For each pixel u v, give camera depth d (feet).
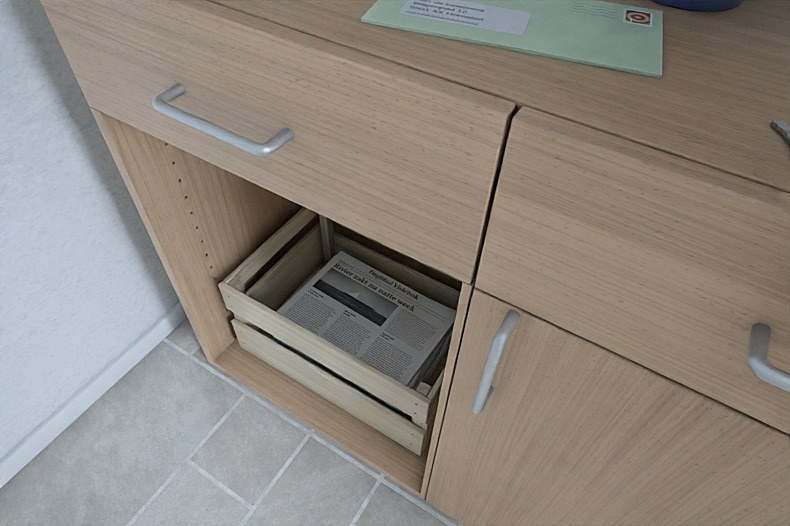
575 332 1.346
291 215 3.439
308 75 1.265
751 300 1.018
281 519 3.002
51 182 2.603
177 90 1.558
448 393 1.942
